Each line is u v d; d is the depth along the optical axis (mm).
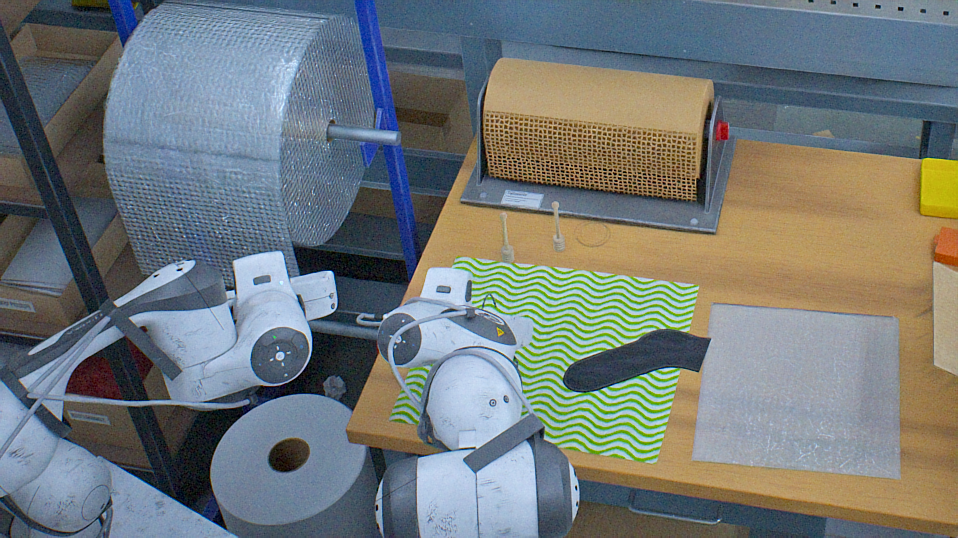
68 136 2595
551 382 2238
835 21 2482
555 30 2618
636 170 2484
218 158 2278
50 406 1635
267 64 2301
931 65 2501
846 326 2309
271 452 2803
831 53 2527
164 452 2923
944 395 2201
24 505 1896
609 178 2509
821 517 2185
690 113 2439
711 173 2494
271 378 1712
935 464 2104
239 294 1833
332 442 2814
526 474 1545
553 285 2398
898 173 2593
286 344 1719
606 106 2462
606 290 2386
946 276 2138
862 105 2718
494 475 1539
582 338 2306
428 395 1707
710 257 2441
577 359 2273
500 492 1529
